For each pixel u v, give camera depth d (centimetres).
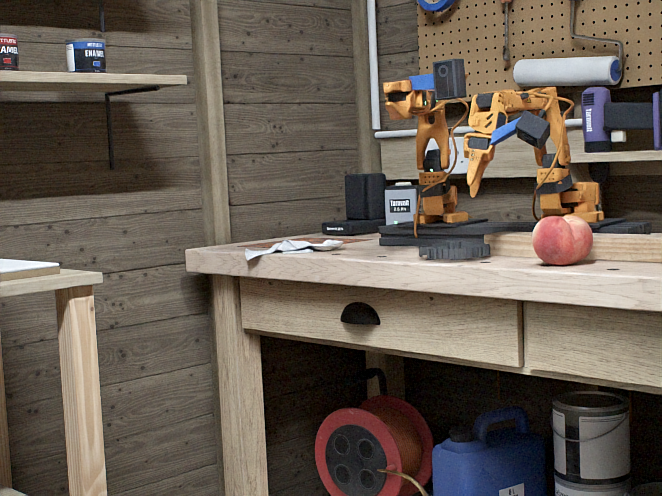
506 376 248.3
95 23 214.1
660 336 151.0
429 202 200.4
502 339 171.7
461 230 199.7
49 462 210.6
